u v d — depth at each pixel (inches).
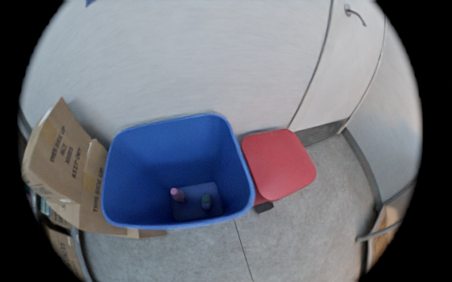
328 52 10.92
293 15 7.78
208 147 18.71
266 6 7.20
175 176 23.25
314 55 11.94
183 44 9.19
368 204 17.56
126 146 13.56
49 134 3.29
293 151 16.79
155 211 16.70
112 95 10.33
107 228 7.80
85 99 8.88
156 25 7.07
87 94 8.64
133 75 9.80
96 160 10.01
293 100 18.10
